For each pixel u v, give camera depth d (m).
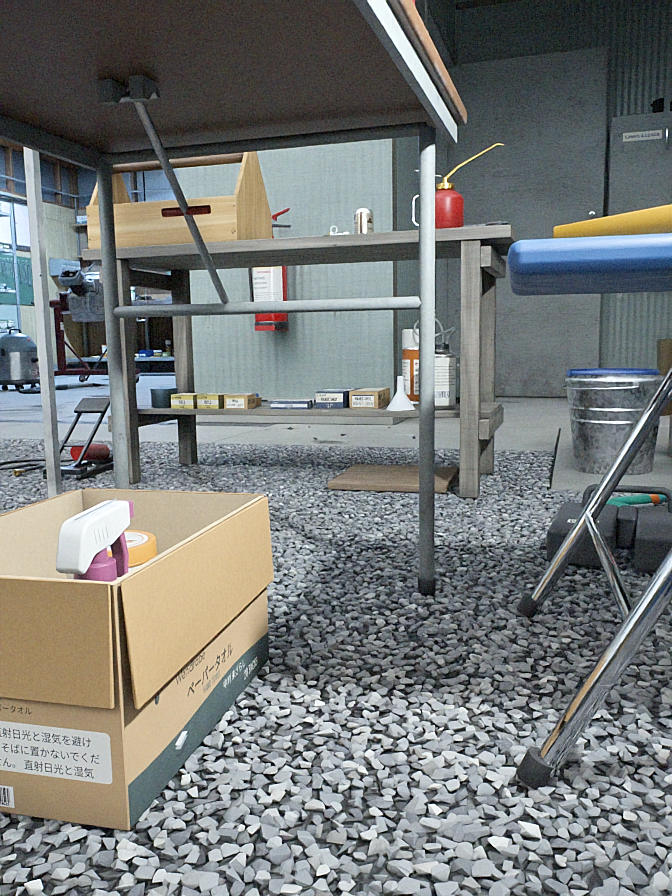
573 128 4.559
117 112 1.038
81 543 0.622
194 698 0.724
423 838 0.606
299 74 0.903
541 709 0.800
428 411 1.121
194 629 0.695
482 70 4.676
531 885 0.544
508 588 1.185
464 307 1.789
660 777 0.678
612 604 1.124
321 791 0.664
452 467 2.183
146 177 10.081
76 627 0.586
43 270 1.720
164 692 0.663
